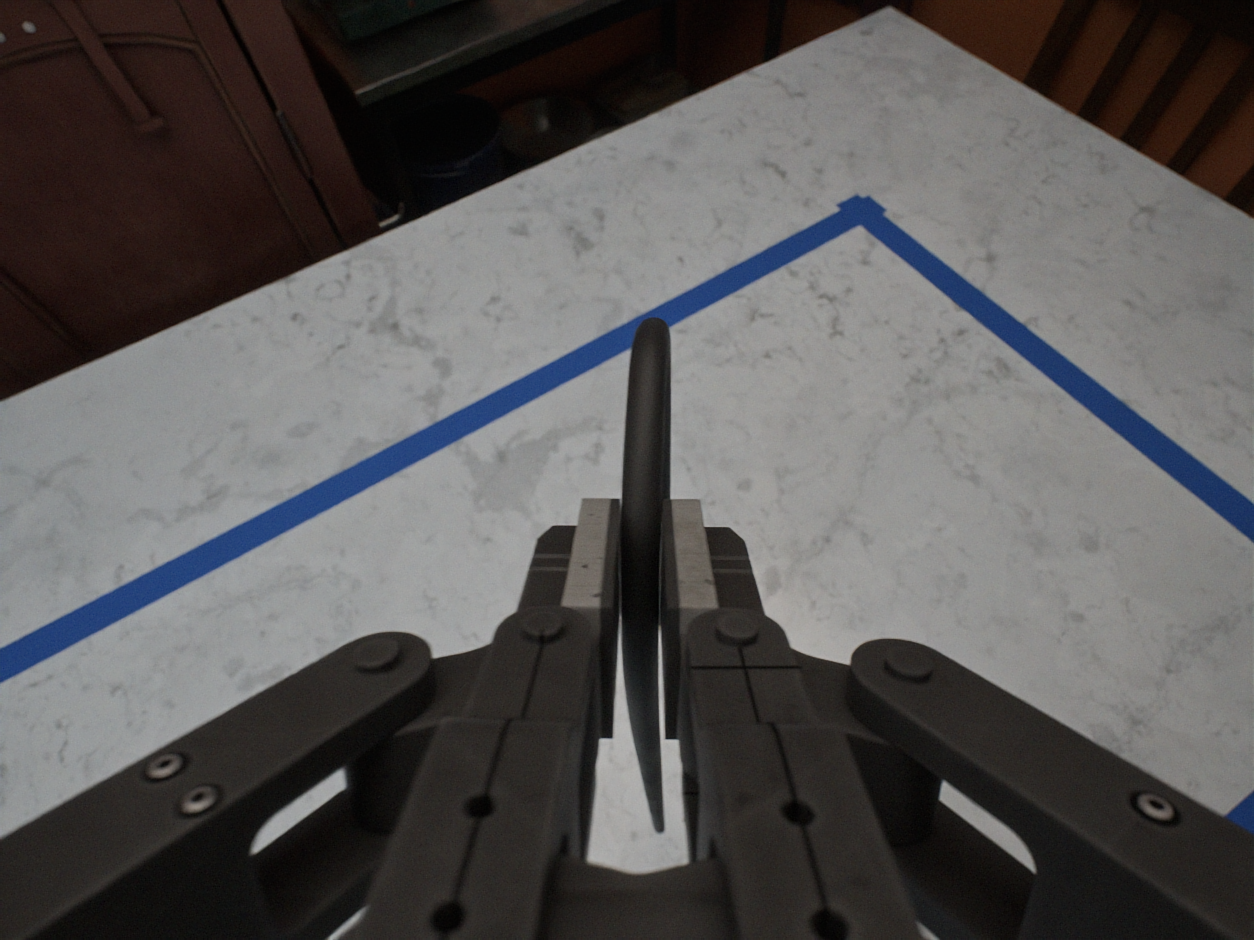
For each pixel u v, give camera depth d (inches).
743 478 23.30
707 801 2.56
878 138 31.57
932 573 21.31
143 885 2.32
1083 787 2.55
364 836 3.27
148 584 22.53
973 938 2.85
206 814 2.45
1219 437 23.11
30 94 23.74
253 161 28.98
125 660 21.33
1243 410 23.57
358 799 3.22
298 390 26.17
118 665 21.26
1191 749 18.57
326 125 29.13
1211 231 27.64
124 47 24.20
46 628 21.98
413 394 25.79
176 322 32.02
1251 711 18.96
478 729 2.54
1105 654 19.87
